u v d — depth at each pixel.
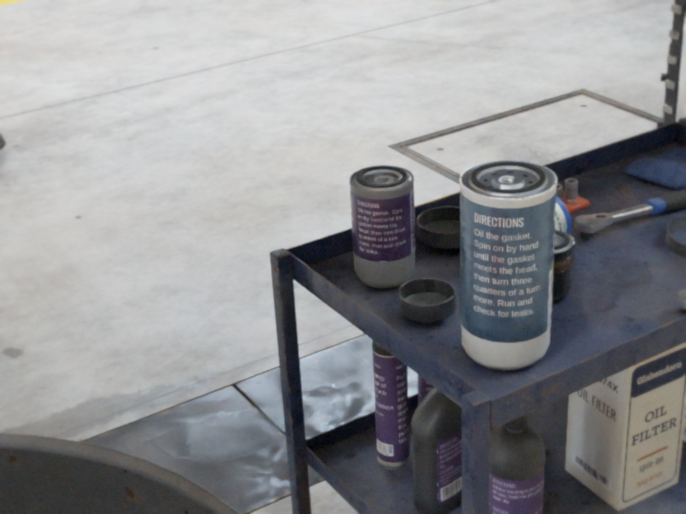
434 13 5.992
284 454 2.792
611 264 1.778
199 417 2.943
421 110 4.774
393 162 4.315
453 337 1.615
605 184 2.034
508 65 5.219
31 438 0.831
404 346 1.551
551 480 1.880
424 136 4.527
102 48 5.728
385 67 5.274
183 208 4.046
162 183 4.244
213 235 3.849
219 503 0.758
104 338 3.303
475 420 1.404
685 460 1.909
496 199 1.404
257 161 4.383
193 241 3.817
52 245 3.839
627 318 1.637
